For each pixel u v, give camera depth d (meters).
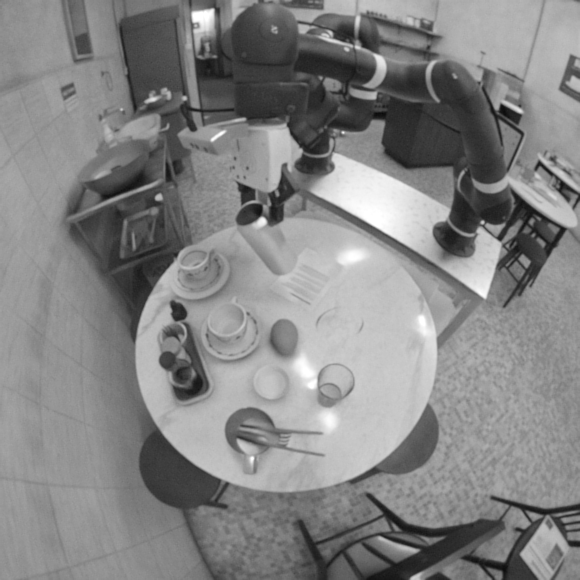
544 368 1.272
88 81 0.907
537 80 1.800
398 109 2.296
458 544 0.247
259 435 0.411
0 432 0.234
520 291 1.614
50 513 0.245
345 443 0.471
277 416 0.503
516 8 1.303
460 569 0.628
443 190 2.420
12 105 0.337
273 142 0.337
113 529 0.402
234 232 0.811
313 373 0.560
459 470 0.979
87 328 0.786
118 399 0.838
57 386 0.500
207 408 0.504
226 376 0.549
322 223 0.843
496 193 0.531
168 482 0.615
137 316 0.962
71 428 0.485
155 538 0.546
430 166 2.715
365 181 1.209
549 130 2.050
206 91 5.068
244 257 0.750
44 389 0.438
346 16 0.581
